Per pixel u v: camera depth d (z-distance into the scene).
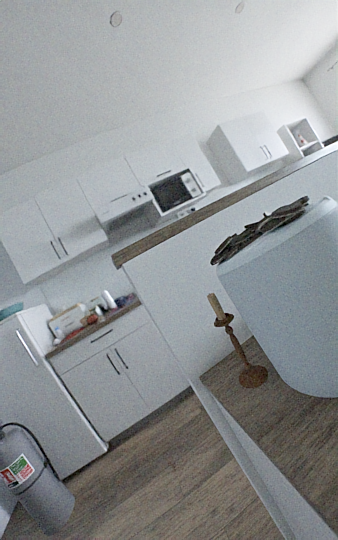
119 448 1.274
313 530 0.225
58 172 1.938
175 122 2.287
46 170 1.913
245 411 0.289
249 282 0.235
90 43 1.156
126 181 1.744
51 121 1.587
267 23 1.609
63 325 1.553
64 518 0.913
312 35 2.015
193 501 0.765
